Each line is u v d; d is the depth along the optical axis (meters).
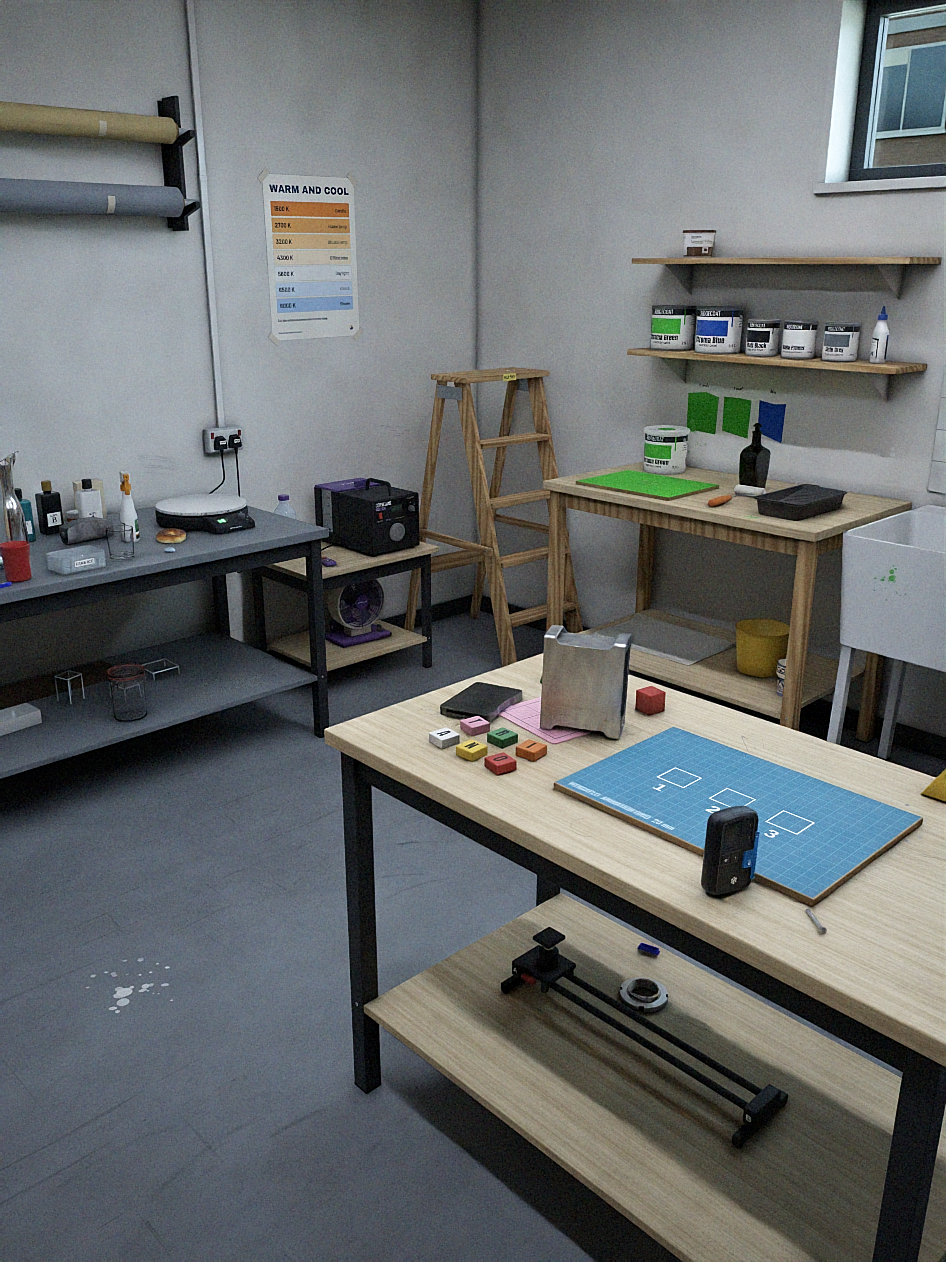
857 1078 1.907
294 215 4.036
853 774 1.764
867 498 3.551
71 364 3.592
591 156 4.143
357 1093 2.172
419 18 4.212
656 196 3.971
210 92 3.700
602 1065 1.939
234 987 2.491
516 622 4.306
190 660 3.866
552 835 1.576
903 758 3.642
